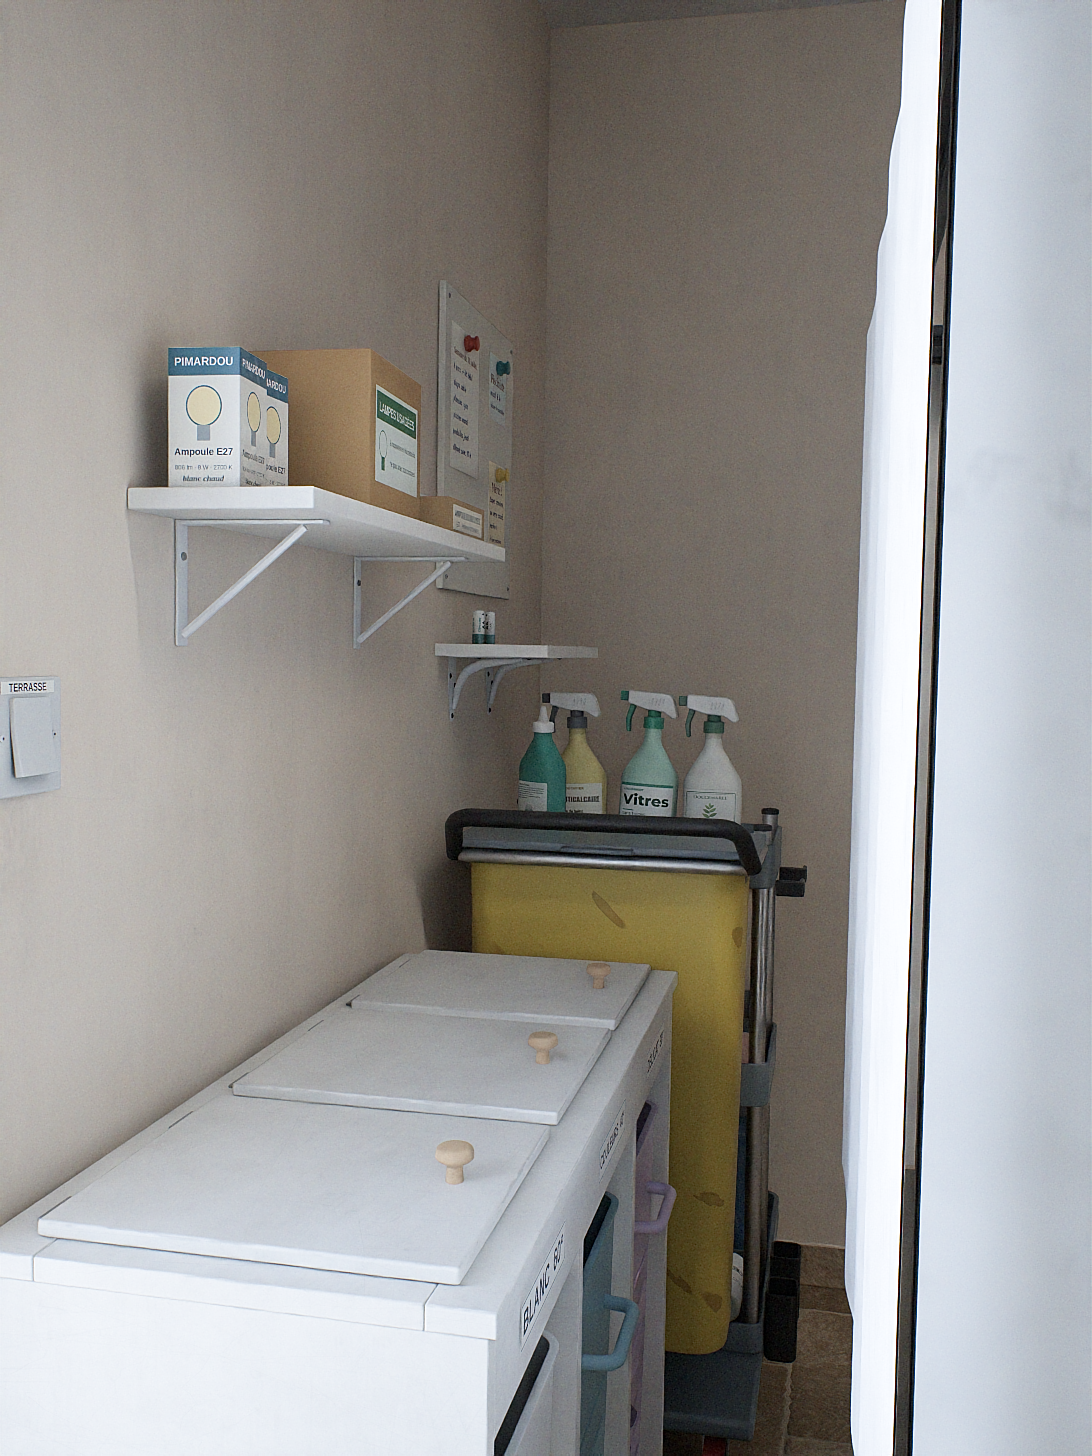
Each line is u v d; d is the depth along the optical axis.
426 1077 1.239
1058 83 0.412
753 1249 2.011
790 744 2.529
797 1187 2.571
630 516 2.569
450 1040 1.357
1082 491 0.418
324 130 1.487
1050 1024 0.428
